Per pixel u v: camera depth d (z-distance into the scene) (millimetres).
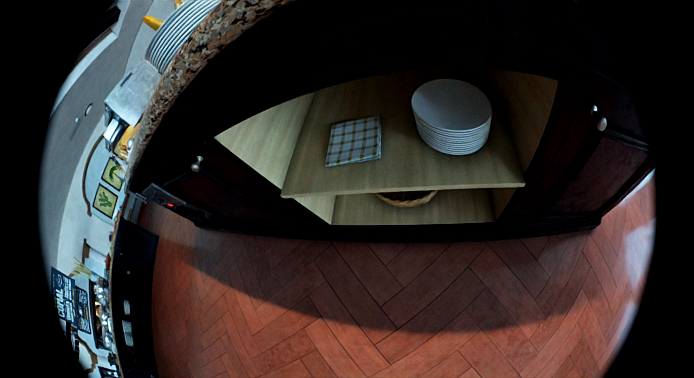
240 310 1053
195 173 517
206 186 623
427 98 427
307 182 587
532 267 558
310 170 601
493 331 538
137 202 4009
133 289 1739
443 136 388
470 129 343
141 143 249
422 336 663
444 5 90
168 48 123
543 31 52
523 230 569
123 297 1452
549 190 323
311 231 942
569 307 356
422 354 626
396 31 133
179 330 1261
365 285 850
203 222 1380
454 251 754
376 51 170
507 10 61
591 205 285
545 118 193
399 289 787
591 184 215
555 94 135
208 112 252
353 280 880
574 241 458
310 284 951
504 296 579
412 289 765
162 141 322
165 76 126
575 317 304
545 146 219
